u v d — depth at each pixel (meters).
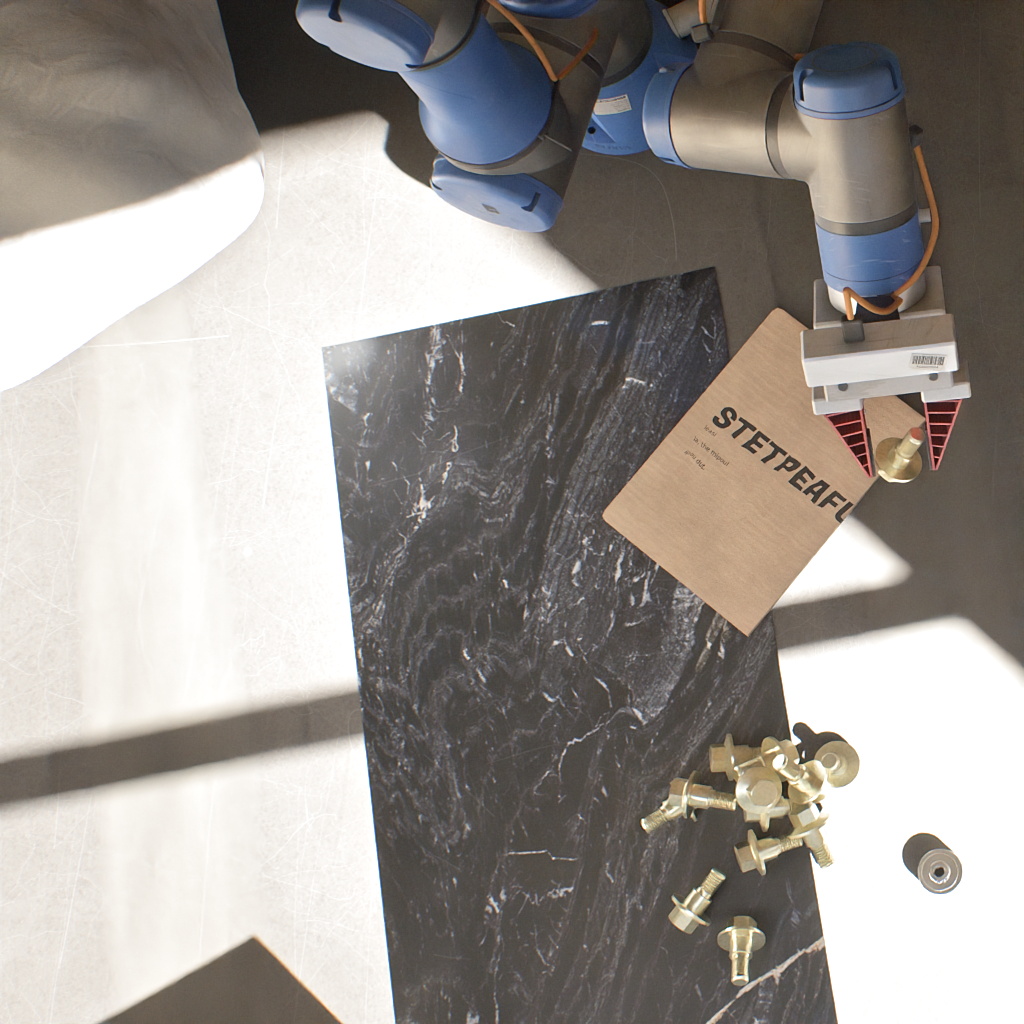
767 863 1.319
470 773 1.352
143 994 1.337
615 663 1.361
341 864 1.346
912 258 1.104
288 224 1.462
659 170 1.446
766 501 1.374
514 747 1.353
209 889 1.350
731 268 1.422
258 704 1.378
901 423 1.378
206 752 1.373
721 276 1.422
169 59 1.240
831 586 1.361
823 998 1.295
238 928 1.342
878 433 1.378
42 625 1.406
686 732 1.345
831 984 1.297
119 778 1.374
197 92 1.281
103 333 1.455
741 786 1.285
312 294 1.447
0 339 1.304
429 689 1.368
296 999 1.327
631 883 1.324
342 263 1.451
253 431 1.426
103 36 1.186
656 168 1.446
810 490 1.373
